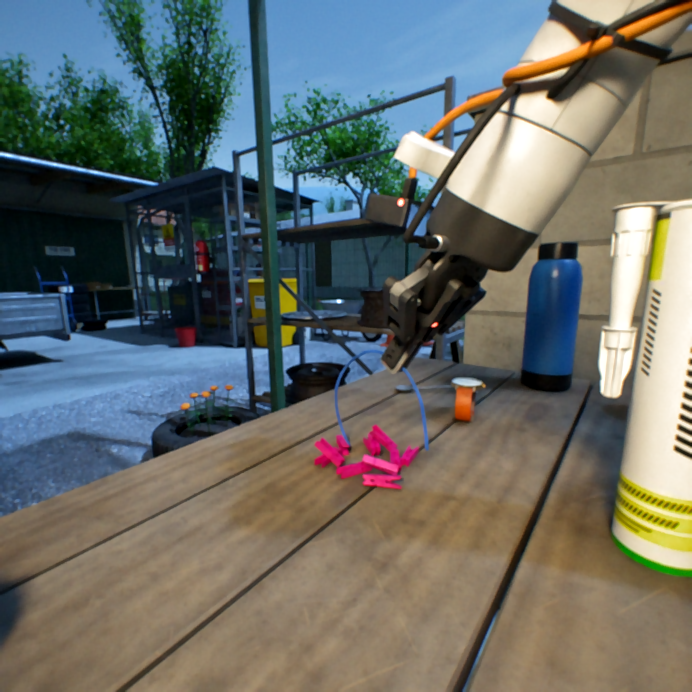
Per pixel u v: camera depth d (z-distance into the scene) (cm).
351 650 18.9
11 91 1428.6
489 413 50.6
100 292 853.7
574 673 17.6
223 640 19.5
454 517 29.1
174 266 538.4
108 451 200.5
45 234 760.4
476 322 117.8
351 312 501.7
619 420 47.5
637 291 23.0
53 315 399.8
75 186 800.7
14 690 17.4
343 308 506.4
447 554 25.3
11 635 20.2
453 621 20.4
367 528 28.0
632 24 17.0
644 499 23.6
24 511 31.1
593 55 18.0
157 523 29.2
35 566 25.0
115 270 875.0
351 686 17.2
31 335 396.2
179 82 1661.3
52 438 217.8
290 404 204.9
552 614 20.7
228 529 28.4
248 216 493.1
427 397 58.1
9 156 552.5
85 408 267.8
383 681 17.4
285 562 24.8
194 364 399.8
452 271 26.7
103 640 19.8
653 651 18.6
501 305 112.4
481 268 29.5
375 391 61.6
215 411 212.0
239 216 200.1
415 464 37.4
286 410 53.5
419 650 18.8
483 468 36.3
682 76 81.9
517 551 26.5
